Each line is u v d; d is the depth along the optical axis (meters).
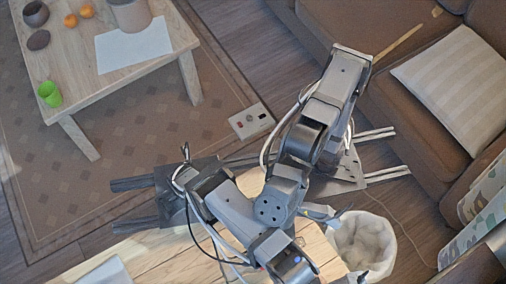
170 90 2.089
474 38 1.463
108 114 2.047
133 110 2.048
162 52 1.626
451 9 1.655
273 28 2.247
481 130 1.300
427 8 1.682
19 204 1.843
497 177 0.648
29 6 1.745
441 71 1.389
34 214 1.817
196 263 1.148
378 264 1.386
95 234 1.767
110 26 1.715
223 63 2.148
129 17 1.599
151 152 1.935
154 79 2.128
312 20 1.723
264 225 0.711
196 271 1.137
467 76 1.358
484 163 1.200
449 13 1.684
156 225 1.178
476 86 1.339
